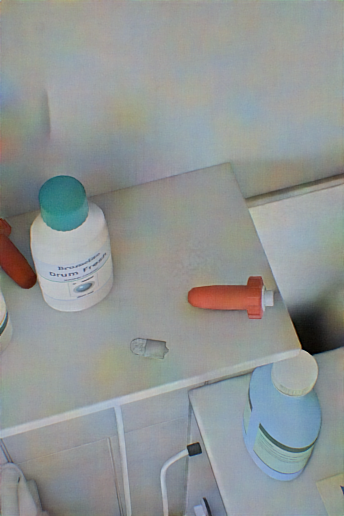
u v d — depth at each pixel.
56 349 0.879
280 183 1.037
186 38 0.793
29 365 0.873
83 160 0.898
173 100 0.859
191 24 0.780
